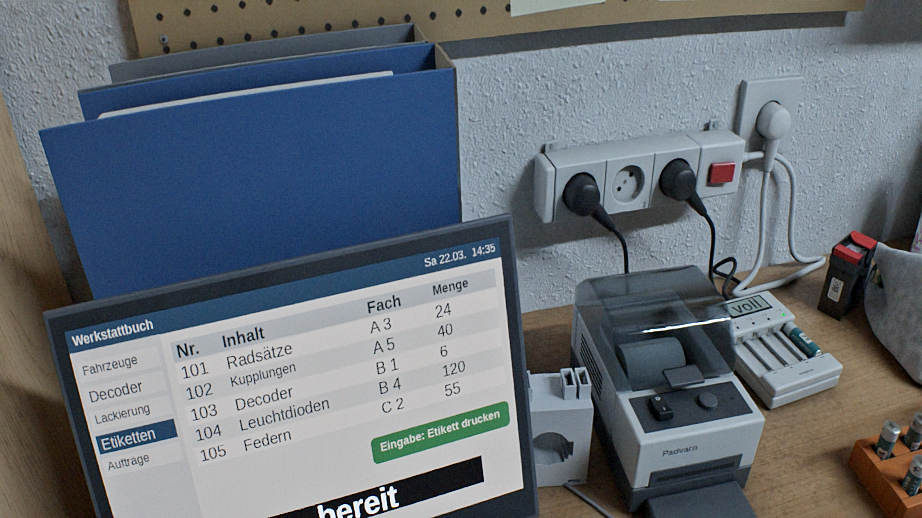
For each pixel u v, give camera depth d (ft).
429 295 1.320
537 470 1.639
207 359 1.216
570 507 1.611
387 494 1.370
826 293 2.185
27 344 1.589
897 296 1.972
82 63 1.634
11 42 1.561
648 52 1.977
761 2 1.905
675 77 2.038
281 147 1.251
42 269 1.721
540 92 1.964
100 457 1.188
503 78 1.918
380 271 1.282
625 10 1.830
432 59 1.477
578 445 1.598
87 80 1.657
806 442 1.718
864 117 2.281
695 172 2.059
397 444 1.358
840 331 2.119
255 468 1.280
